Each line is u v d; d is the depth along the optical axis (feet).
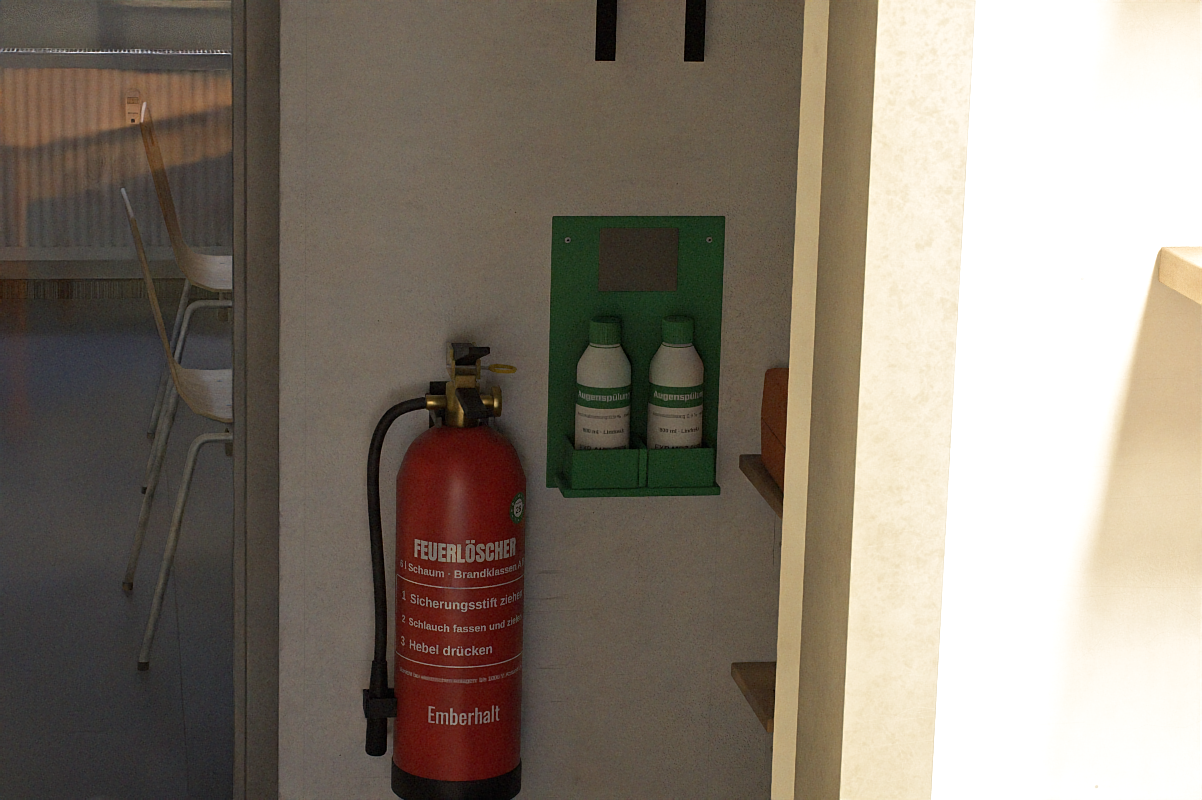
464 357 11.315
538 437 12.092
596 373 11.813
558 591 12.262
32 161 27.303
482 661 11.659
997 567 5.030
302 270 11.774
